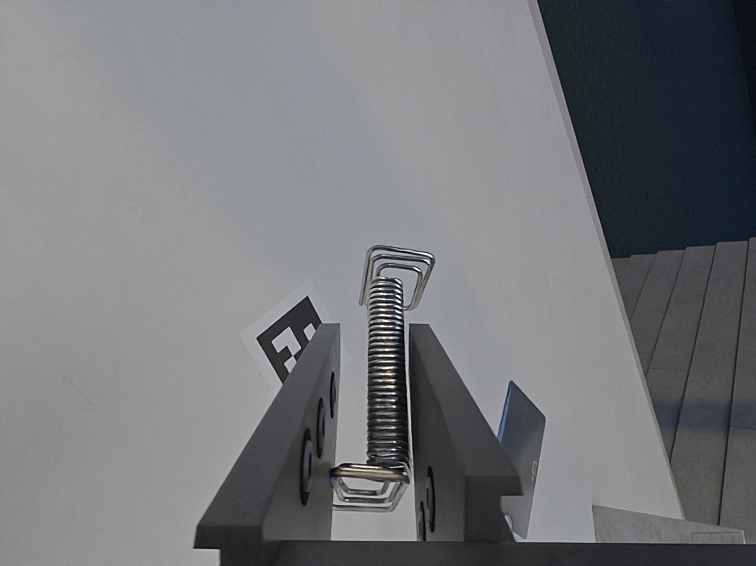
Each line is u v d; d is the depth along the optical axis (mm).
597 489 448
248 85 215
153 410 171
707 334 1681
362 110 268
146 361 171
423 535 77
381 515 245
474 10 375
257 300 206
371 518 240
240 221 204
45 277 151
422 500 80
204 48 201
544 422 385
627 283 2216
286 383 68
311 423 63
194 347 184
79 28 167
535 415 374
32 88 154
